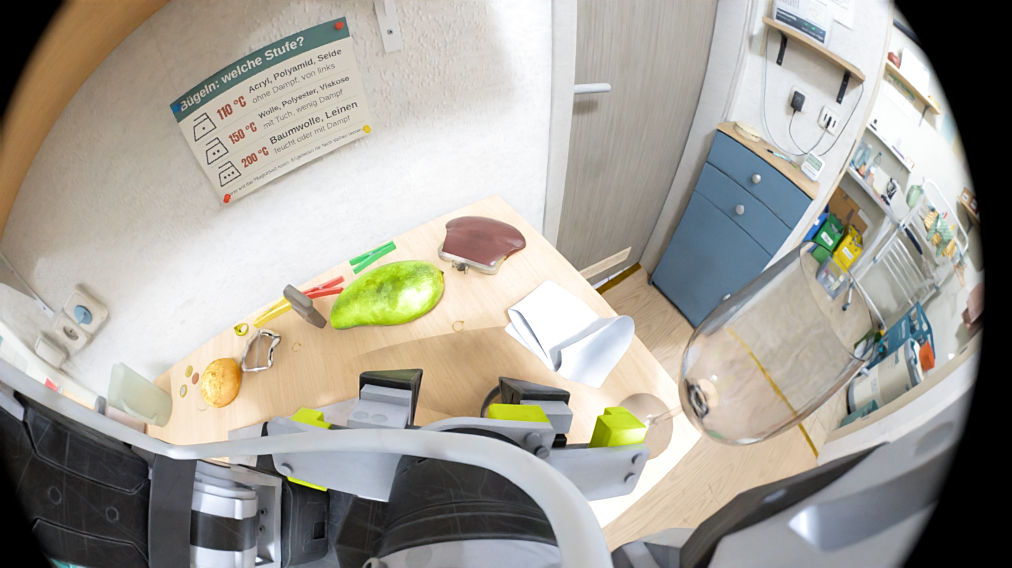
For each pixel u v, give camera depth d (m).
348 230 0.388
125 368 0.252
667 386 0.252
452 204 0.453
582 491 0.100
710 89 0.624
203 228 0.253
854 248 0.879
